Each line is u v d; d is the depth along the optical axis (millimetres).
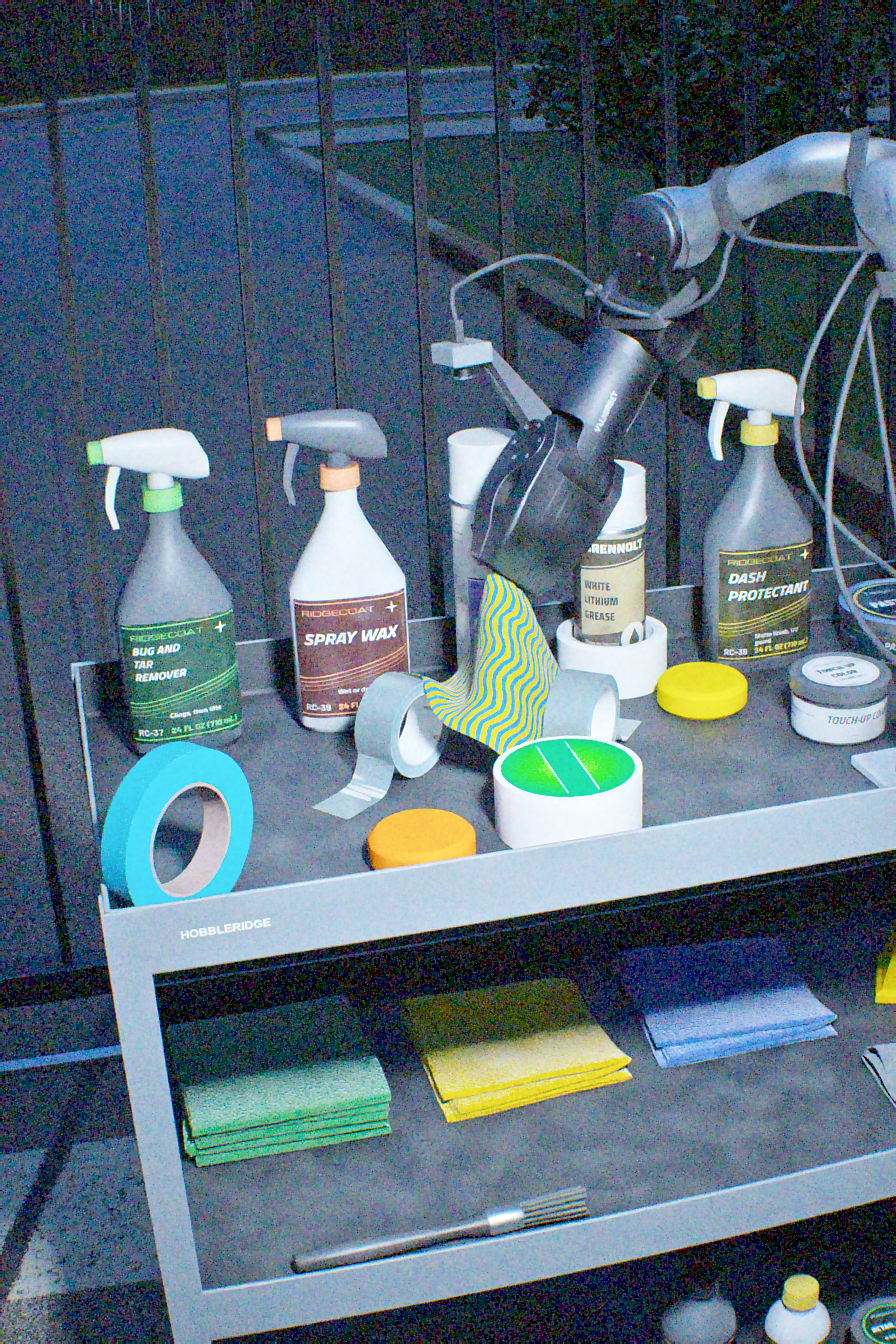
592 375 1391
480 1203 1450
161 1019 1709
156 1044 1188
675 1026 1656
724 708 1506
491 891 1212
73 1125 2334
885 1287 1787
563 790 1290
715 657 1594
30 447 5731
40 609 4255
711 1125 1534
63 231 2043
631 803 1301
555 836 1288
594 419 1387
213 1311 1292
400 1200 1458
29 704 2254
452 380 6306
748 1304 1781
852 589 1662
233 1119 1503
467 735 1504
